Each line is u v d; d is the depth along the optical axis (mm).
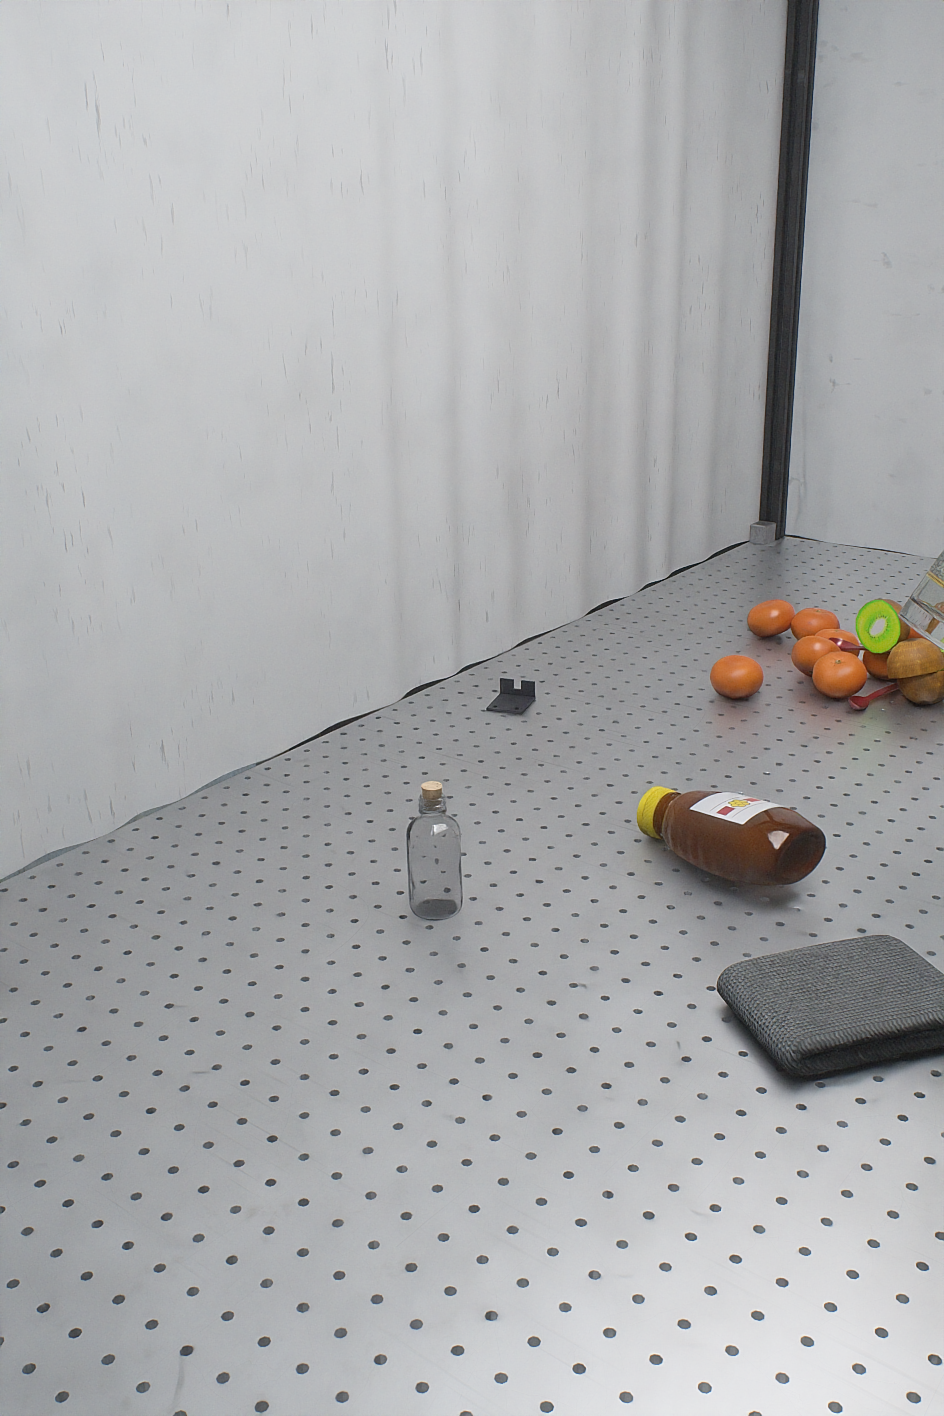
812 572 1785
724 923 959
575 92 1404
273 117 1101
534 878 1027
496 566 1469
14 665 1021
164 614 1117
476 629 1474
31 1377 607
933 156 1681
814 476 1914
